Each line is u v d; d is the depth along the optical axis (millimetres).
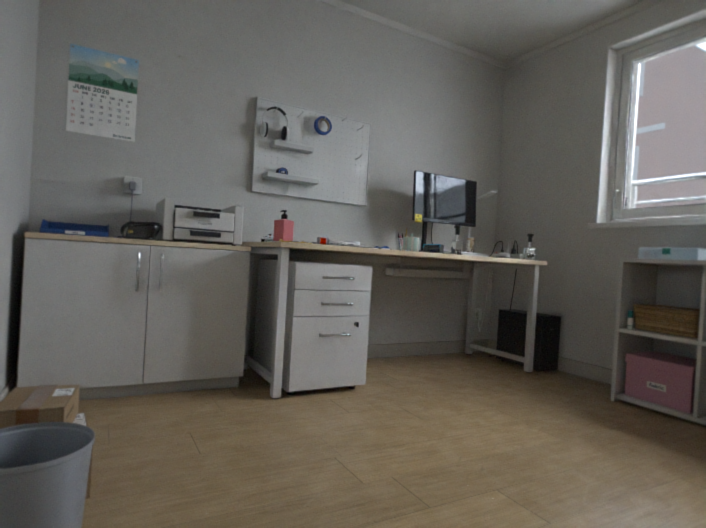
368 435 1749
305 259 2871
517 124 3524
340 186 2943
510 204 3547
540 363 2993
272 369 2126
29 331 1815
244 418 1851
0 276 1609
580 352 2981
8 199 1676
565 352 3075
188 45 2486
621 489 1434
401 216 3218
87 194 2282
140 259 2001
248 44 2645
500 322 3303
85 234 1938
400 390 2388
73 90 2234
